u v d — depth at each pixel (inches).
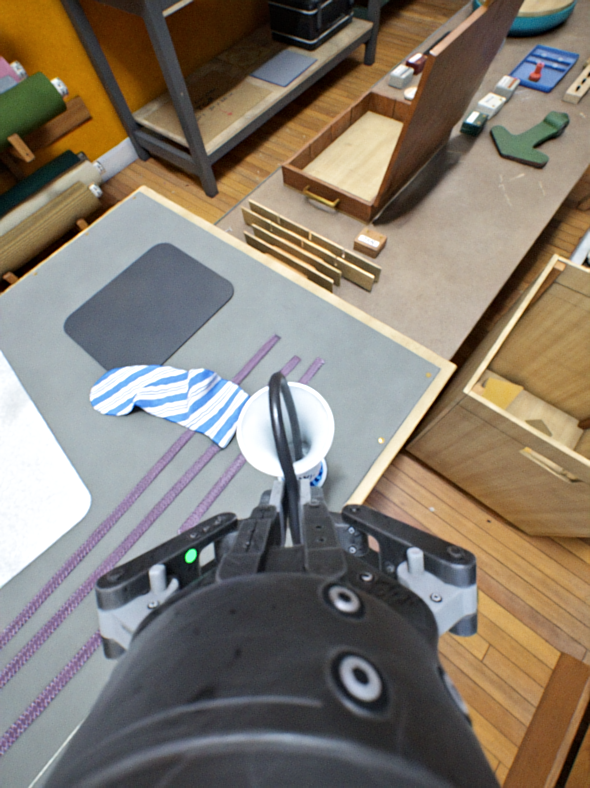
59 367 18.85
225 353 18.41
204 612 2.20
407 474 48.81
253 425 9.50
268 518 5.59
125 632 3.82
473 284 26.90
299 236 29.09
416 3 104.47
